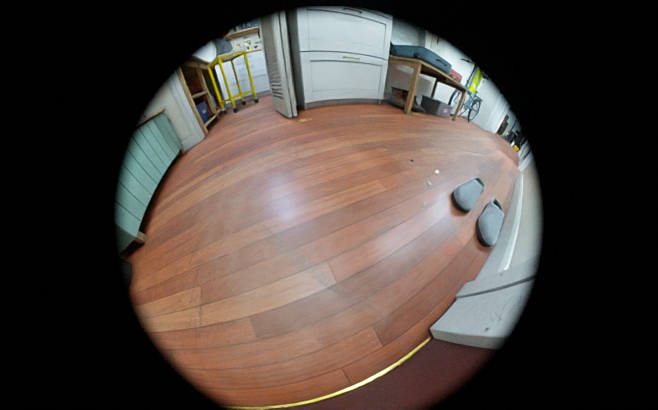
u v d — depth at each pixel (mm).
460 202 342
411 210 359
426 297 238
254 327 215
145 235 312
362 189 401
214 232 333
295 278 275
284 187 413
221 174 480
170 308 199
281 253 304
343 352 194
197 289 244
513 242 184
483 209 361
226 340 190
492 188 435
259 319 226
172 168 622
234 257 296
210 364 147
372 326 219
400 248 303
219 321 212
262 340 202
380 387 123
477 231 306
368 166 460
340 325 224
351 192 395
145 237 310
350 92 848
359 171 445
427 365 119
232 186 431
